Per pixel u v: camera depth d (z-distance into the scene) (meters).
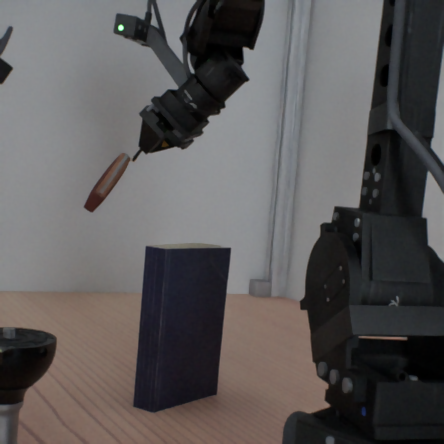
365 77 1.443
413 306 0.463
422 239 0.478
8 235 1.437
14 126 1.425
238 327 1.271
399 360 0.505
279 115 1.673
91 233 1.509
